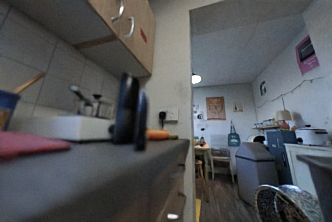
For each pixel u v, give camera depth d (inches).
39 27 19.65
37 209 2.04
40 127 13.45
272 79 86.38
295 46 64.86
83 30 20.84
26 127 14.31
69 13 17.87
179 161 22.62
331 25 31.34
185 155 28.43
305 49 58.81
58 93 21.92
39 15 18.34
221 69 99.88
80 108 17.91
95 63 30.05
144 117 8.74
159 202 11.64
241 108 118.52
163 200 12.81
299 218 36.32
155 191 10.78
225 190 76.07
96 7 17.38
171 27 40.28
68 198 2.50
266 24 58.31
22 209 1.99
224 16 41.79
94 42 23.74
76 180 3.20
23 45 17.76
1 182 2.95
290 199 34.29
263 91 98.81
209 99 130.21
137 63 30.35
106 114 19.83
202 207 57.69
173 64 36.16
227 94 126.19
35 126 13.80
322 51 33.87
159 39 40.48
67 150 7.77
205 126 72.16
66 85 23.29
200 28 46.85
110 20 20.09
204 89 135.07
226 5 38.21
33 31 18.91
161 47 39.30
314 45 36.12
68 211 2.49
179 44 37.44
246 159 64.48
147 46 34.44
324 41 33.23
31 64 18.53
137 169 5.20
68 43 23.96
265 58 83.88
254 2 37.09
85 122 12.34
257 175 58.08
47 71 20.45
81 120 11.99
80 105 18.04
